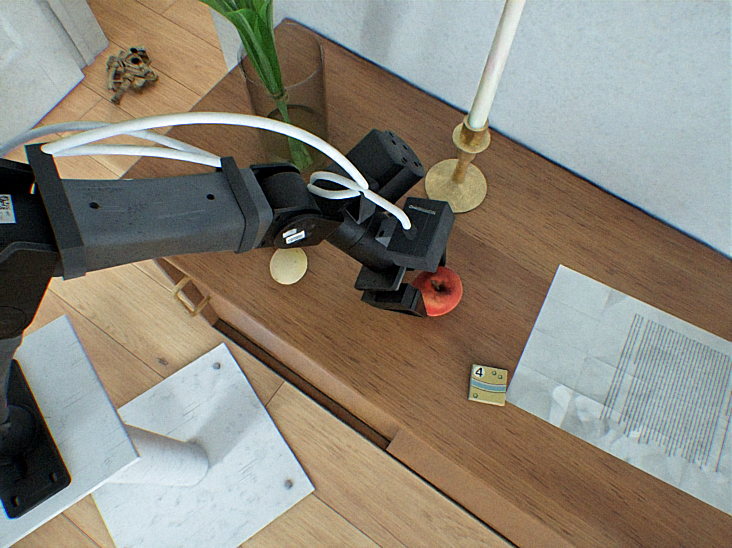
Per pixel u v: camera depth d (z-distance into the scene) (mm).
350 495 1366
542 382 682
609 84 657
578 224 770
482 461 645
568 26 629
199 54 1921
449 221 541
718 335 709
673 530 618
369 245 575
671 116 641
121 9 2000
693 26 547
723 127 613
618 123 694
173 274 1022
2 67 1590
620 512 625
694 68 580
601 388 680
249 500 1348
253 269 737
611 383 682
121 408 1430
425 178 797
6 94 1641
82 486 651
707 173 674
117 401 1449
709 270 745
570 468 643
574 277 738
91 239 373
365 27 835
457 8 704
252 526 1325
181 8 2006
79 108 1823
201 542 1310
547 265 745
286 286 728
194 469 1267
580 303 723
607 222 772
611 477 639
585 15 606
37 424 664
